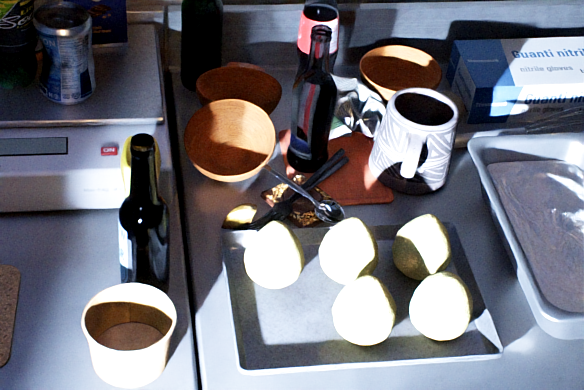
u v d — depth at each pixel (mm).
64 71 1299
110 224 1303
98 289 1221
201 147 1391
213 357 1158
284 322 1203
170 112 1622
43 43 1280
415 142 1321
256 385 1134
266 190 1367
